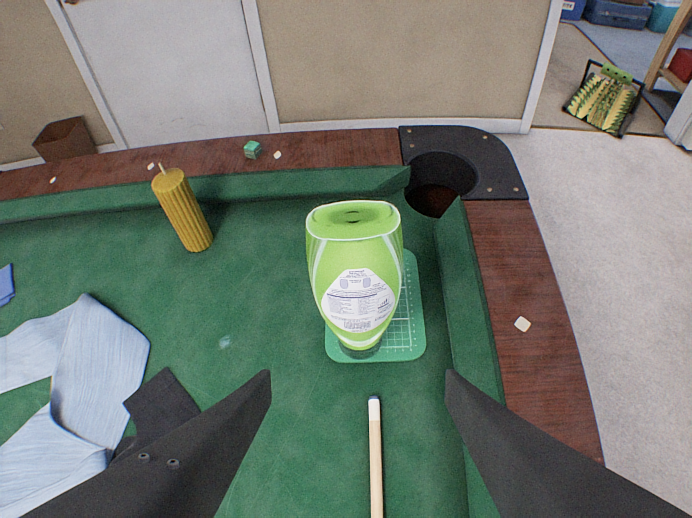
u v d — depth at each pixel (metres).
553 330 0.468
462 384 0.138
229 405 0.117
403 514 0.395
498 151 0.667
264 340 0.530
